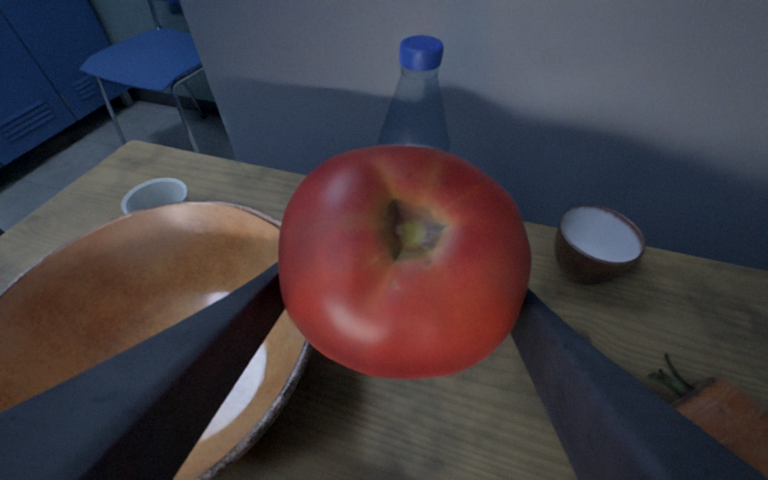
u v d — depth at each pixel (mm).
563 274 392
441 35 410
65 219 434
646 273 395
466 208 79
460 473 270
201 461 258
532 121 456
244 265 337
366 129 526
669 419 54
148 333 327
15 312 254
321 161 593
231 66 505
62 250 276
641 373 322
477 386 312
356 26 425
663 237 535
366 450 279
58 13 1566
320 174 82
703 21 344
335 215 75
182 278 340
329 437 284
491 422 293
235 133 594
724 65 365
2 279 376
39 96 1567
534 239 425
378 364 80
